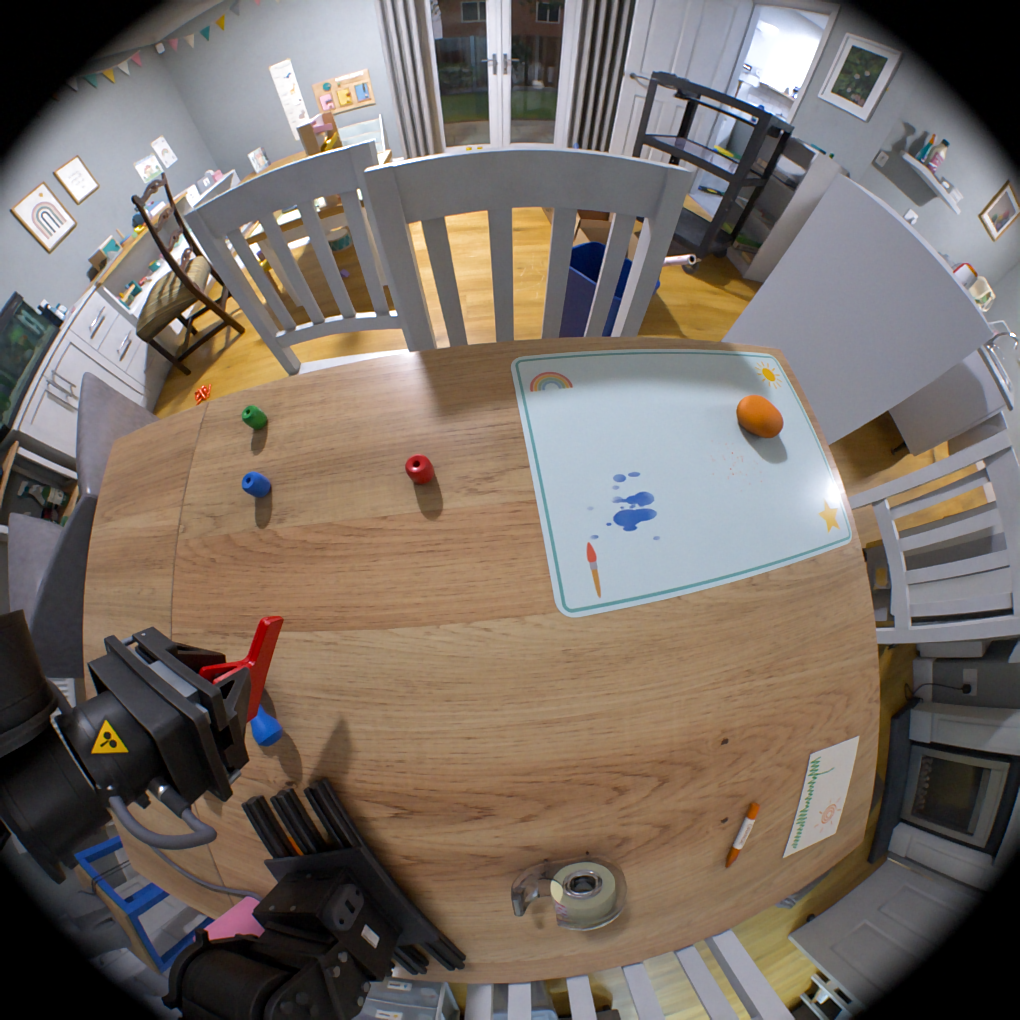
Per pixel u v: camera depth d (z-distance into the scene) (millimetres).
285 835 187
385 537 279
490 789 216
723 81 822
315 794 192
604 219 1467
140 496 294
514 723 233
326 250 448
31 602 291
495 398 322
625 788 213
